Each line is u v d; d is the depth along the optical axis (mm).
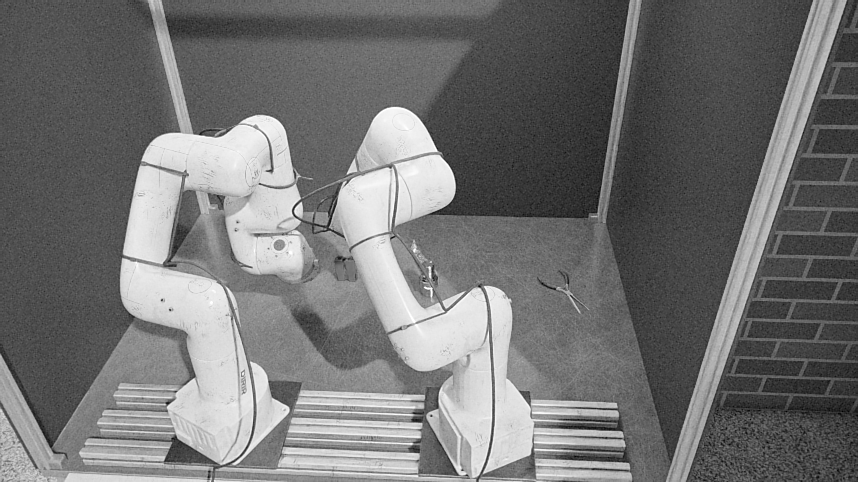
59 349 1120
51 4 1075
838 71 1497
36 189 1050
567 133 1518
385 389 1201
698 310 950
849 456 1985
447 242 1571
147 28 1390
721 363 844
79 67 1155
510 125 1516
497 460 1008
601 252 1529
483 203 1640
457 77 1460
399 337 865
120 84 1290
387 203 885
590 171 1570
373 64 1455
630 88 1404
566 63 1426
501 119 1509
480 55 1428
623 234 1433
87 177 1188
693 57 1001
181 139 953
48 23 1069
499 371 960
